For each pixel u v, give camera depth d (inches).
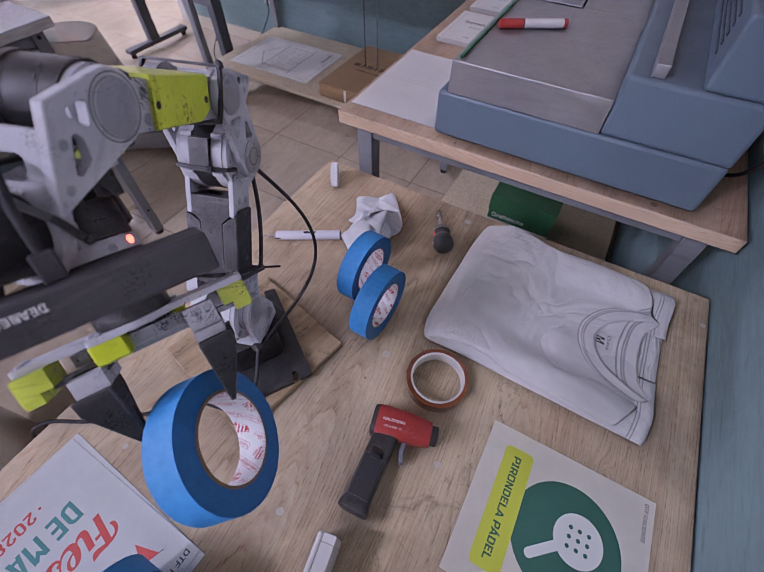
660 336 26.02
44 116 8.42
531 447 22.05
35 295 8.35
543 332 25.53
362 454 21.74
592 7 33.98
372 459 20.31
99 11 135.89
